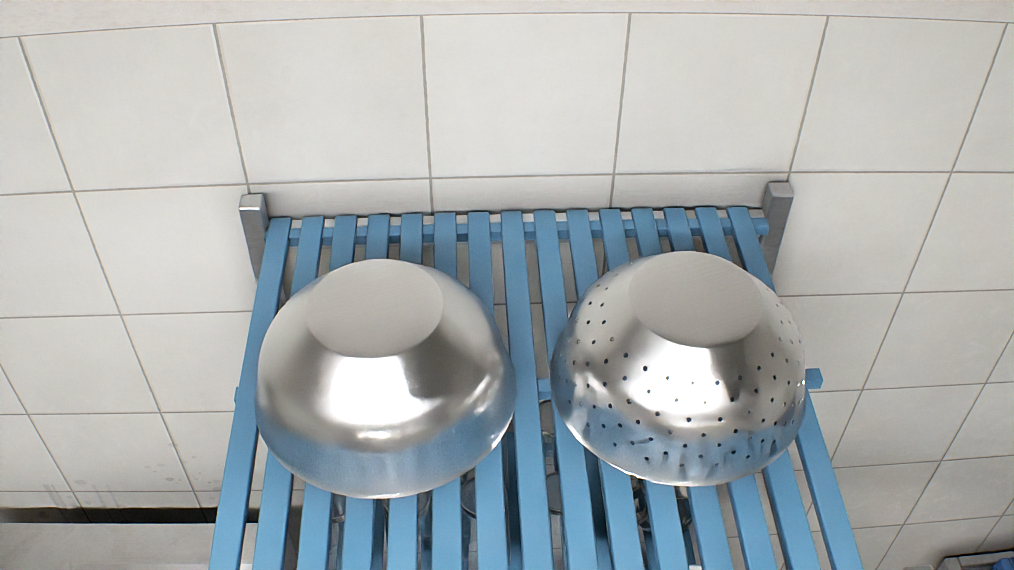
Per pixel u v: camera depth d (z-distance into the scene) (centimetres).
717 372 77.1
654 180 105.9
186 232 107.5
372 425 75.8
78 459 138.0
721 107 99.2
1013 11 91.6
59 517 149.4
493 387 81.2
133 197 103.4
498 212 108.0
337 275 82.1
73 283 112.2
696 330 78.2
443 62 93.7
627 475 81.0
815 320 124.0
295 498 147.5
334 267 98.4
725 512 157.3
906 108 100.1
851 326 125.3
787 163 105.0
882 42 94.0
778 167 105.3
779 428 80.7
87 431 133.2
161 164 100.4
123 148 98.5
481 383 79.9
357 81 94.7
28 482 142.0
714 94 98.0
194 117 96.4
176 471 141.1
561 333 92.4
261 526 76.9
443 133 99.9
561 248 112.5
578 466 81.6
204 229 107.3
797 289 119.6
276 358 79.6
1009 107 100.4
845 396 136.3
